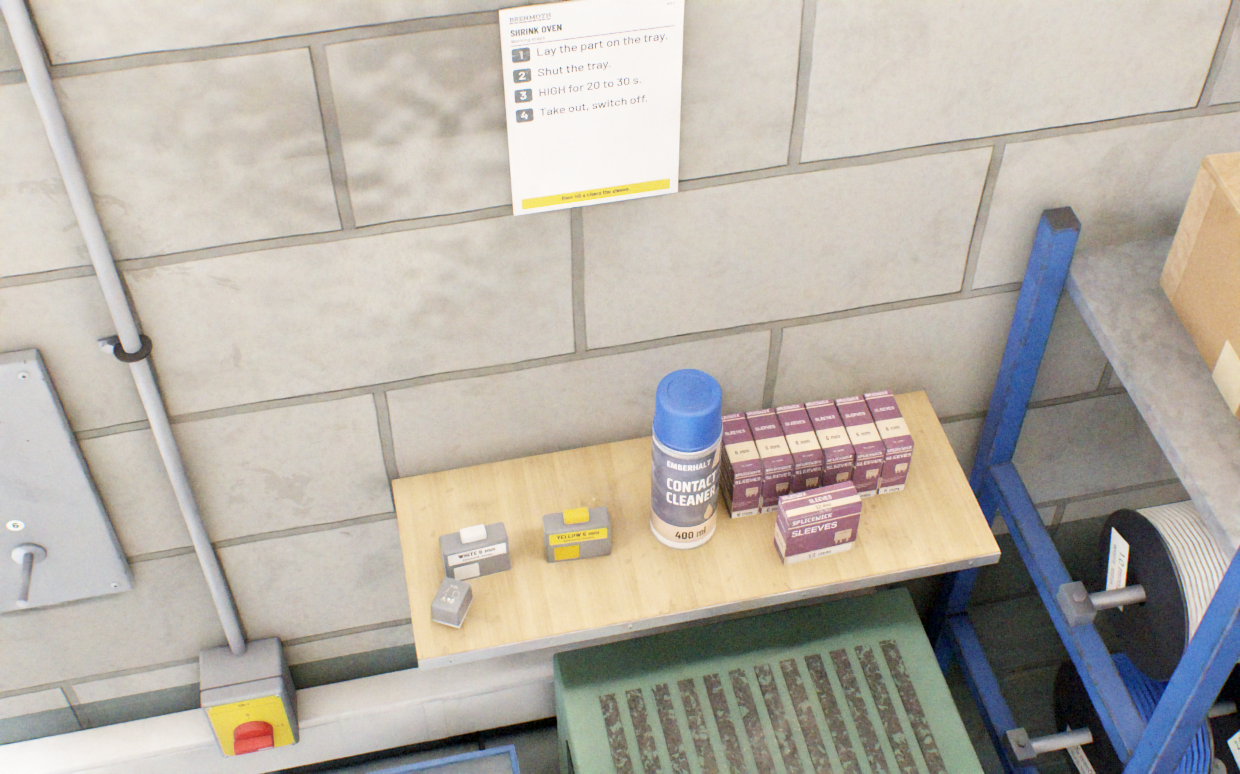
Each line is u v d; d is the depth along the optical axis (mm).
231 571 1602
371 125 1221
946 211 1440
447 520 1509
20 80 1122
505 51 1191
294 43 1150
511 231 1337
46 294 1275
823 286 1479
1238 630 1224
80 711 1728
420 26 1163
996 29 1290
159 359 1357
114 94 1148
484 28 1177
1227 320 1332
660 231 1377
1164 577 1491
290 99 1186
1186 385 1365
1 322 1286
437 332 1409
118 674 1692
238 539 1566
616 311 1441
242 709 1658
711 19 1218
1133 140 1425
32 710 1707
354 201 1274
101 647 1649
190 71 1148
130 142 1183
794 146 1337
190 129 1186
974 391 1656
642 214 1357
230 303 1327
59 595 1540
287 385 1417
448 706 1800
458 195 1294
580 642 1833
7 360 1302
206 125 1186
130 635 1645
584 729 1653
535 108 1238
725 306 1469
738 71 1263
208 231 1263
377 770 1935
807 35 1251
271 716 1681
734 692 1684
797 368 1562
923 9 1258
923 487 1539
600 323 1448
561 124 1256
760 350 1528
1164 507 1546
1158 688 1721
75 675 1676
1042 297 1483
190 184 1224
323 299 1348
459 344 1427
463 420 1507
